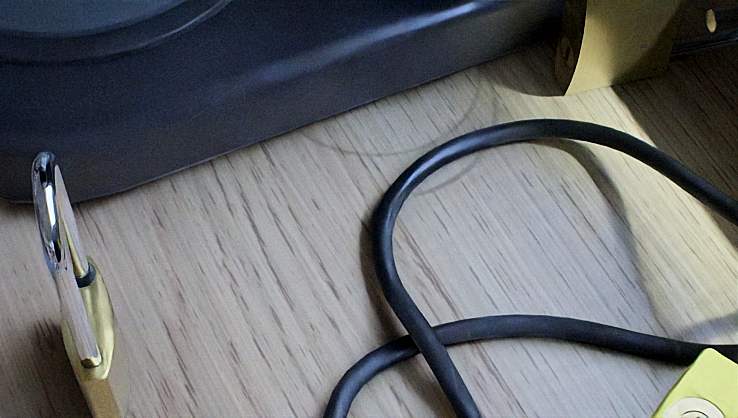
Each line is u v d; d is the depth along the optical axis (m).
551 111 0.424
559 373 0.368
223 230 0.393
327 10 0.393
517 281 0.385
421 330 0.361
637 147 0.391
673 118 0.424
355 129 0.417
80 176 0.376
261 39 0.385
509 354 0.371
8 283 0.380
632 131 0.420
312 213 0.398
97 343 0.332
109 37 0.381
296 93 0.389
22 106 0.369
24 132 0.364
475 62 0.420
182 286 0.381
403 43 0.394
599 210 0.401
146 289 0.380
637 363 0.370
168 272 0.384
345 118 0.419
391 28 0.391
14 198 0.383
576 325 0.370
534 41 0.425
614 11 0.393
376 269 0.380
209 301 0.379
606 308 0.381
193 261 0.387
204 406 0.359
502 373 0.367
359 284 0.384
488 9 0.401
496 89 0.428
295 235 0.393
